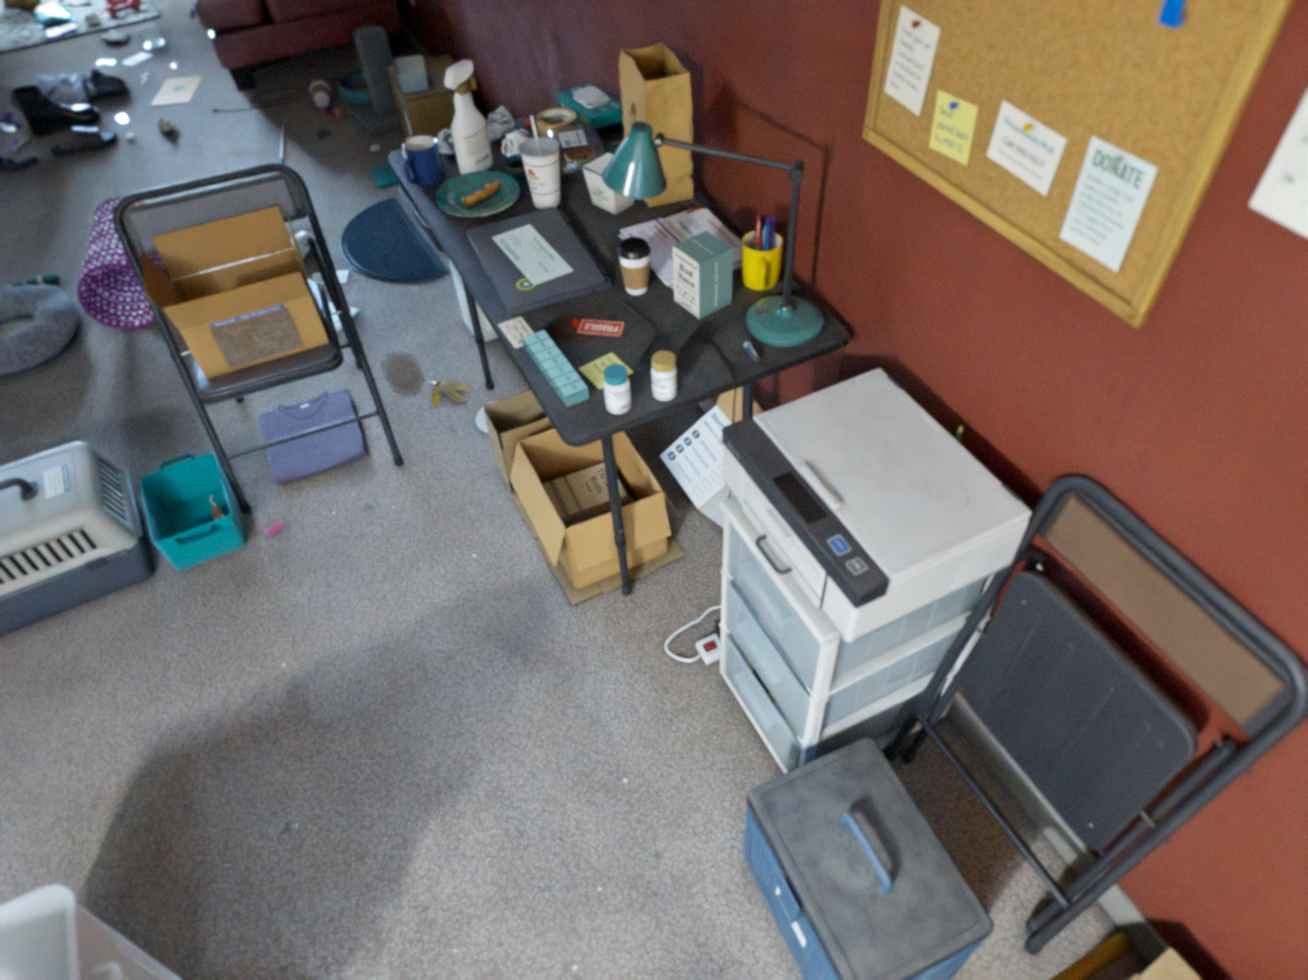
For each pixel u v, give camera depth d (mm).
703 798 1880
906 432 1501
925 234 1480
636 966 1670
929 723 1799
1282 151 915
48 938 1331
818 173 1697
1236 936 1415
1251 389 1050
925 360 1606
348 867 1813
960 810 1842
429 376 2834
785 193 1831
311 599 2267
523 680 2086
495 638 2167
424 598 2255
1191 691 1311
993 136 1251
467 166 2181
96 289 3233
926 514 1380
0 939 1281
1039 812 1788
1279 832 1257
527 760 1952
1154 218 1071
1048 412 1370
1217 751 1255
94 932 1297
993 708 1618
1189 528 1206
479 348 2649
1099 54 1058
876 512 1386
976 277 1406
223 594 2288
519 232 1979
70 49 4747
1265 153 938
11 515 2108
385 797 1909
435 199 2138
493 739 1989
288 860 1827
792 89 1674
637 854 1808
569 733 1991
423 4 4065
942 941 1405
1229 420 1091
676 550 2315
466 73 2062
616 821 1854
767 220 1762
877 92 1436
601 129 2320
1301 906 1270
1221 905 1420
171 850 1851
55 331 2928
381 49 3829
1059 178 1177
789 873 1484
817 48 1561
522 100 3232
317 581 2304
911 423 1515
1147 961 1638
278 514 2465
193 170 3801
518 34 3003
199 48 4687
